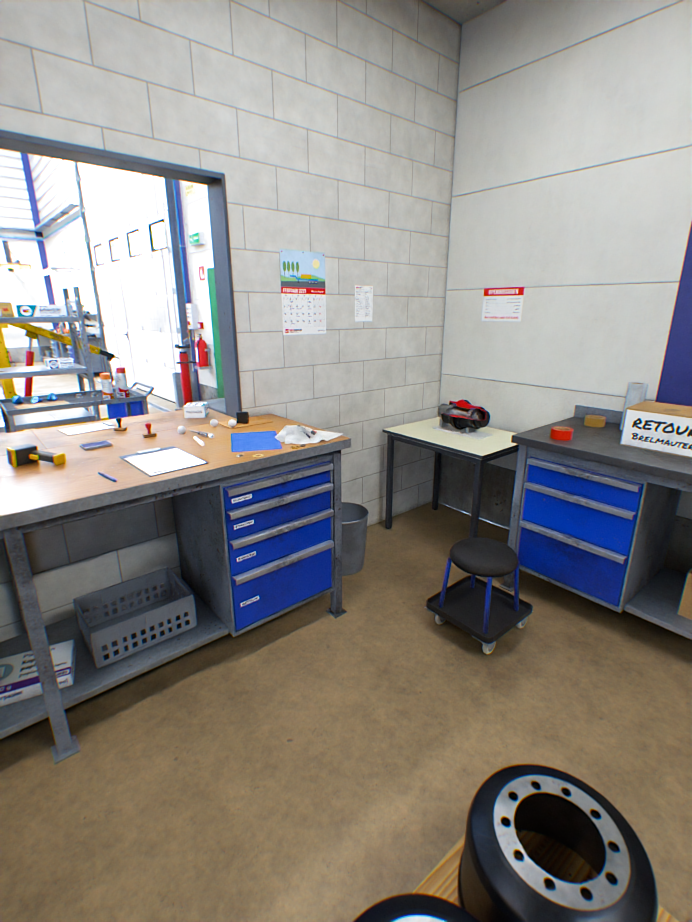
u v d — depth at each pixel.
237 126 2.181
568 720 1.811
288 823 1.445
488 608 2.091
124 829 1.428
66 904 1.248
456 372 3.456
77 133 1.804
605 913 0.909
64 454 1.790
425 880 1.178
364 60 2.528
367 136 2.651
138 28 1.852
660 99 2.242
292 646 2.205
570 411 2.869
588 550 2.234
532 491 2.434
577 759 1.653
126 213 7.836
